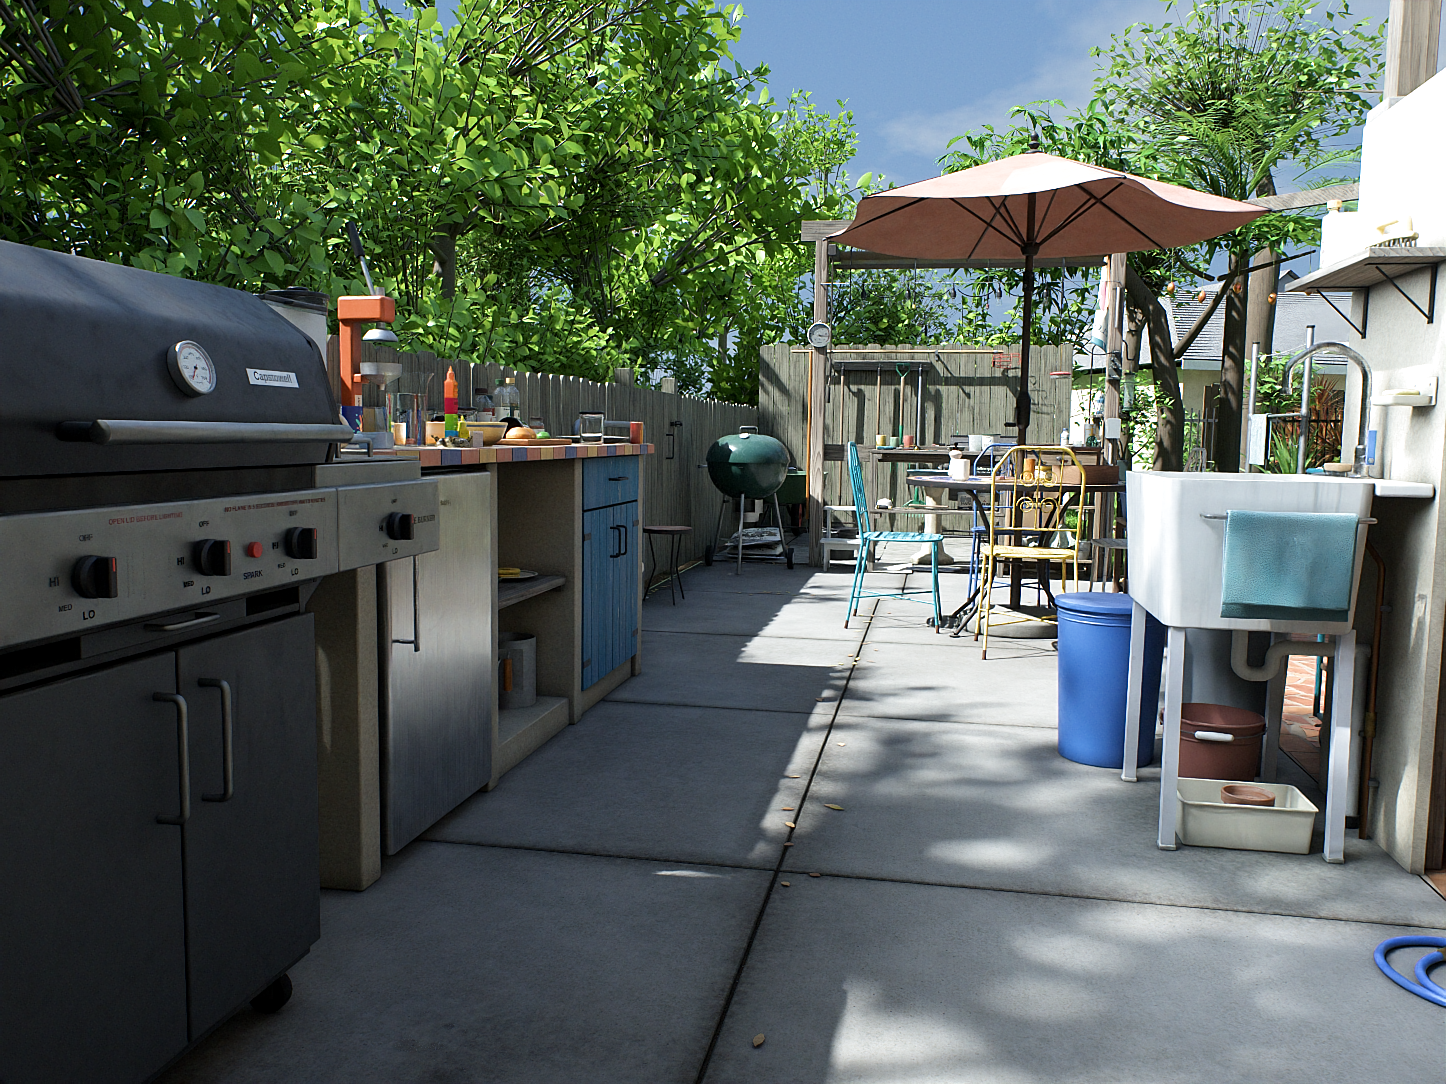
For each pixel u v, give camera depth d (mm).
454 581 2651
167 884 1470
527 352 9742
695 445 8129
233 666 1593
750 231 12263
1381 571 2646
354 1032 1772
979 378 10473
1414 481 2543
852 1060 1715
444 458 2522
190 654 1500
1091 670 3247
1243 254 9960
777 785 3053
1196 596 2553
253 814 1652
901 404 10539
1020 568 5548
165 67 6237
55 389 1210
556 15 10281
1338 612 2451
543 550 3610
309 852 1806
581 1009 1854
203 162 6426
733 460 7548
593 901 2280
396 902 2261
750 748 3409
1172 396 11307
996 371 10438
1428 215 2517
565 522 3587
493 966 1998
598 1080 1652
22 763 1228
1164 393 11326
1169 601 2576
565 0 10009
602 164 13350
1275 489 2488
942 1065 1706
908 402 10612
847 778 3126
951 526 10647
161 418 1367
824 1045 1756
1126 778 3134
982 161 12311
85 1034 1334
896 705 3983
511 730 3228
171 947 1482
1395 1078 1690
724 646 5035
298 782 1767
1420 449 2517
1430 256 2386
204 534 1451
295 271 5502
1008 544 8197
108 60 6214
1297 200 6784
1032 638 5336
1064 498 7520
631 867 2461
